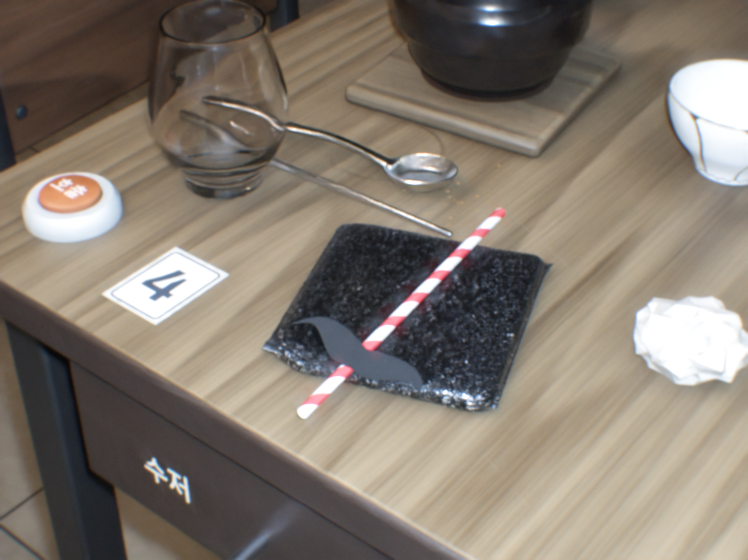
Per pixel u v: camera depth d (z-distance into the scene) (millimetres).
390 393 641
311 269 727
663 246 748
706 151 777
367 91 875
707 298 661
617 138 851
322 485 597
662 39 977
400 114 865
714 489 587
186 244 747
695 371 636
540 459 603
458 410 630
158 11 1002
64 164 820
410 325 667
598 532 565
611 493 585
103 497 920
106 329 681
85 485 897
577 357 664
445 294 689
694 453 606
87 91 967
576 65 909
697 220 771
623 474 595
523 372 654
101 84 977
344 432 617
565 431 618
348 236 735
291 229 760
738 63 825
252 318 690
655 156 833
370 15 1008
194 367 656
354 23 996
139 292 707
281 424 621
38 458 896
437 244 728
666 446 610
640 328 654
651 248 746
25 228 759
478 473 595
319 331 645
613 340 676
